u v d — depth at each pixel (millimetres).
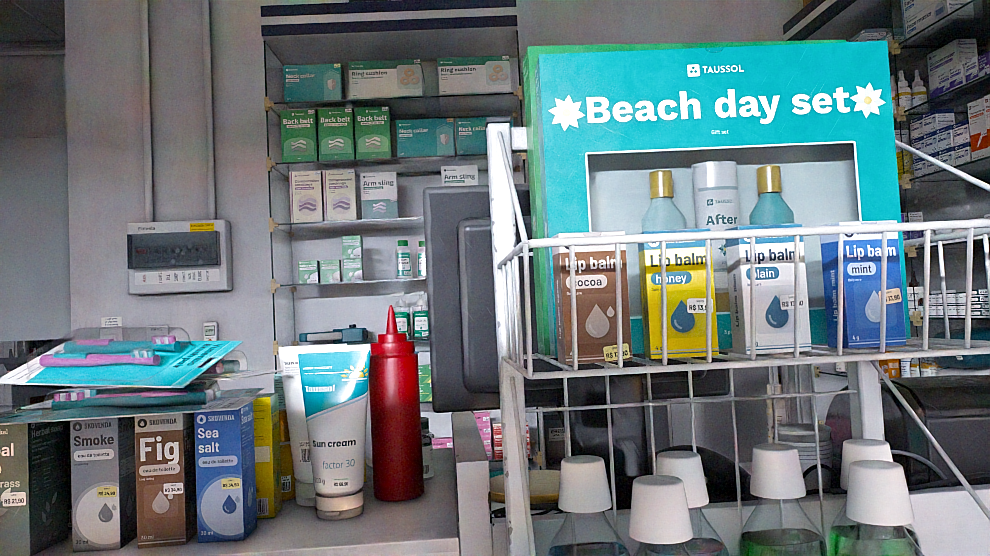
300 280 2399
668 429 3885
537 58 597
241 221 2688
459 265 776
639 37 2822
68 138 2664
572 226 554
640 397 719
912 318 2143
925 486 684
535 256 610
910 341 552
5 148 2682
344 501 727
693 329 486
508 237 633
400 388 791
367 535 668
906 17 2154
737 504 673
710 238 436
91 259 2646
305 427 790
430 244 788
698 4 2844
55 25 4071
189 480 685
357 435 738
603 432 717
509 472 622
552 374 437
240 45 2723
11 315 2652
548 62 561
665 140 560
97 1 2698
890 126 566
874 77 567
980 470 709
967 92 2040
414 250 2675
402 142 2432
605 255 480
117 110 2681
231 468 675
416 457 797
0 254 2661
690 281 488
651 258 489
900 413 719
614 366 452
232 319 2666
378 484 792
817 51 567
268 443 747
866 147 564
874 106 566
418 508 754
